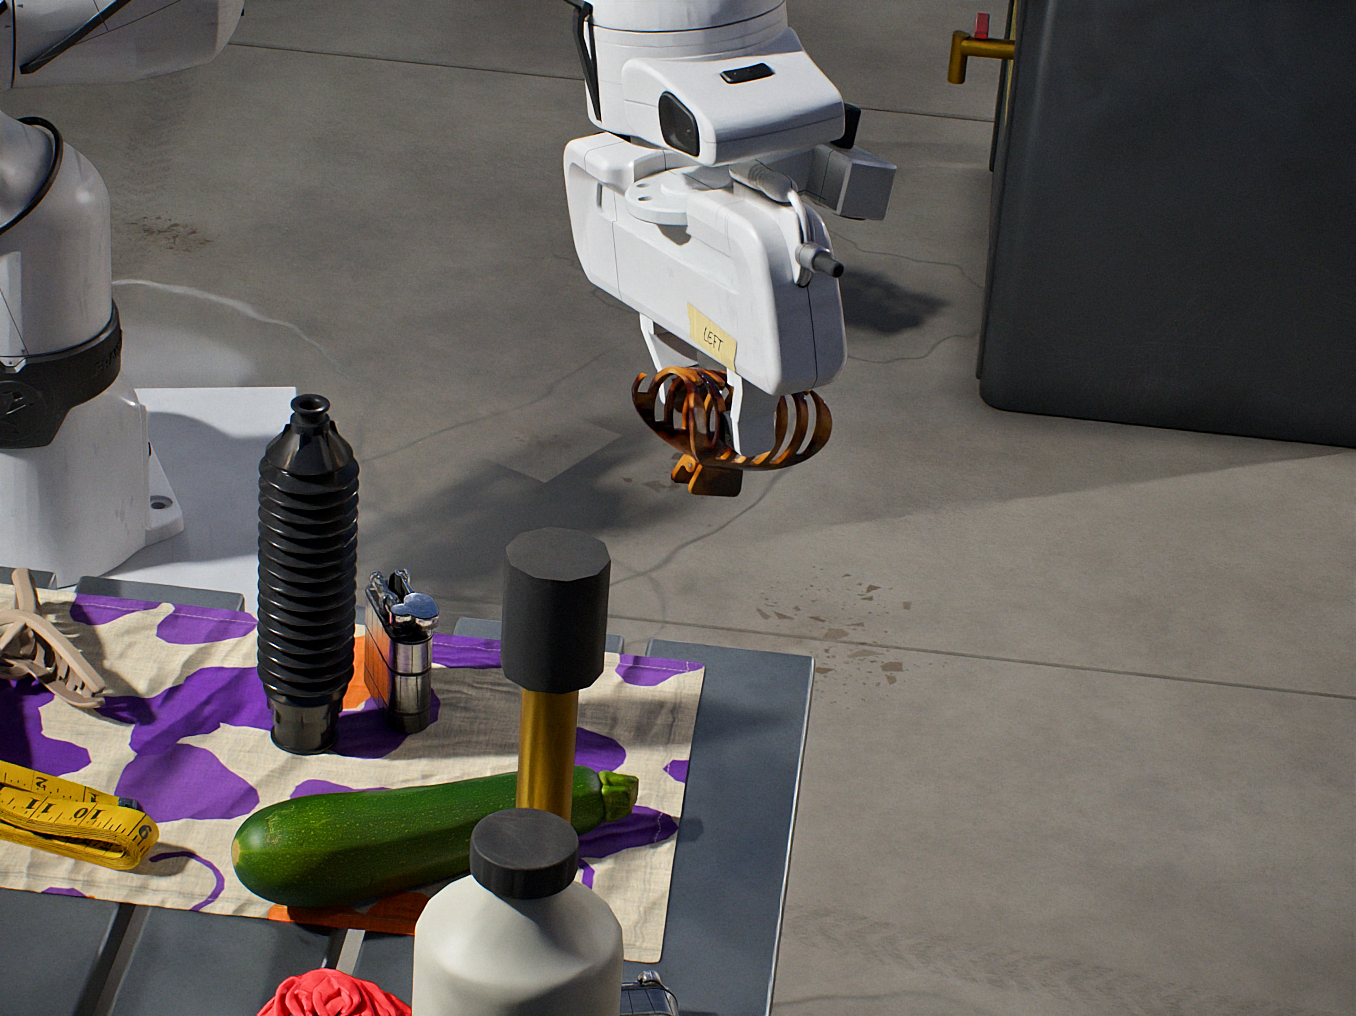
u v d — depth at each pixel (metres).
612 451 3.647
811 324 1.492
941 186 4.254
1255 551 3.559
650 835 1.720
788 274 1.483
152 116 4.278
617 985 1.367
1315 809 3.174
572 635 1.352
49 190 1.928
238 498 2.119
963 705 3.282
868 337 3.904
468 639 1.860
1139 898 3.041
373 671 1.797
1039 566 3.506
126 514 2.043
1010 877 3.054
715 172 1.570
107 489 2.026
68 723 1.769
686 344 1.630
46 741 1.754
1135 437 3.747
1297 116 3.578
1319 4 3.518
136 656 1.826
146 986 1.596
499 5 4.646
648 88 1.494
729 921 1.667
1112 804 3.159
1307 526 3.609
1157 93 3.581
